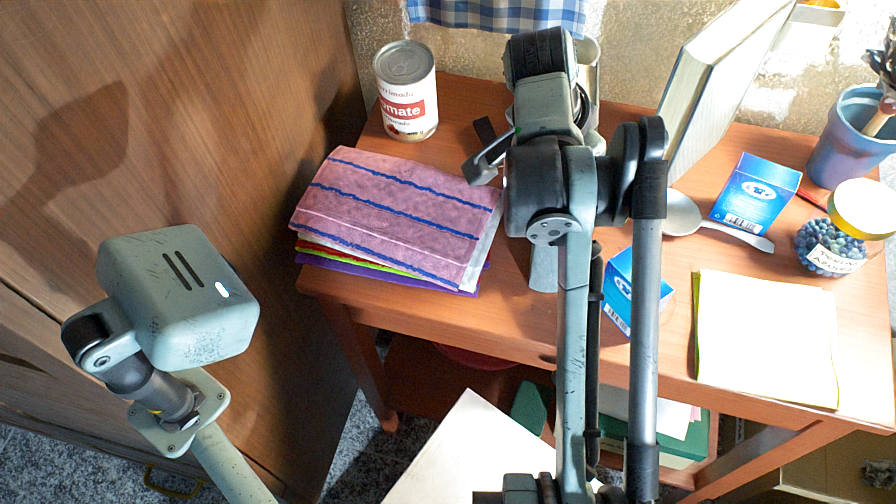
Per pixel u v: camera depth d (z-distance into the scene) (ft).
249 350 2.663
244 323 1.301
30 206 1.410
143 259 1.279
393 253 2.463
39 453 4.698
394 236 2.471
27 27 1.306
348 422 4.722
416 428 4.681
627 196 1.083
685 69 2.109
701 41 2.075
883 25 2.322
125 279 1.238
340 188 2.597
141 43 1.639
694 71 2.083
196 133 1.958
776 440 2.702
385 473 4.530
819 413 2.178
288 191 2.696
